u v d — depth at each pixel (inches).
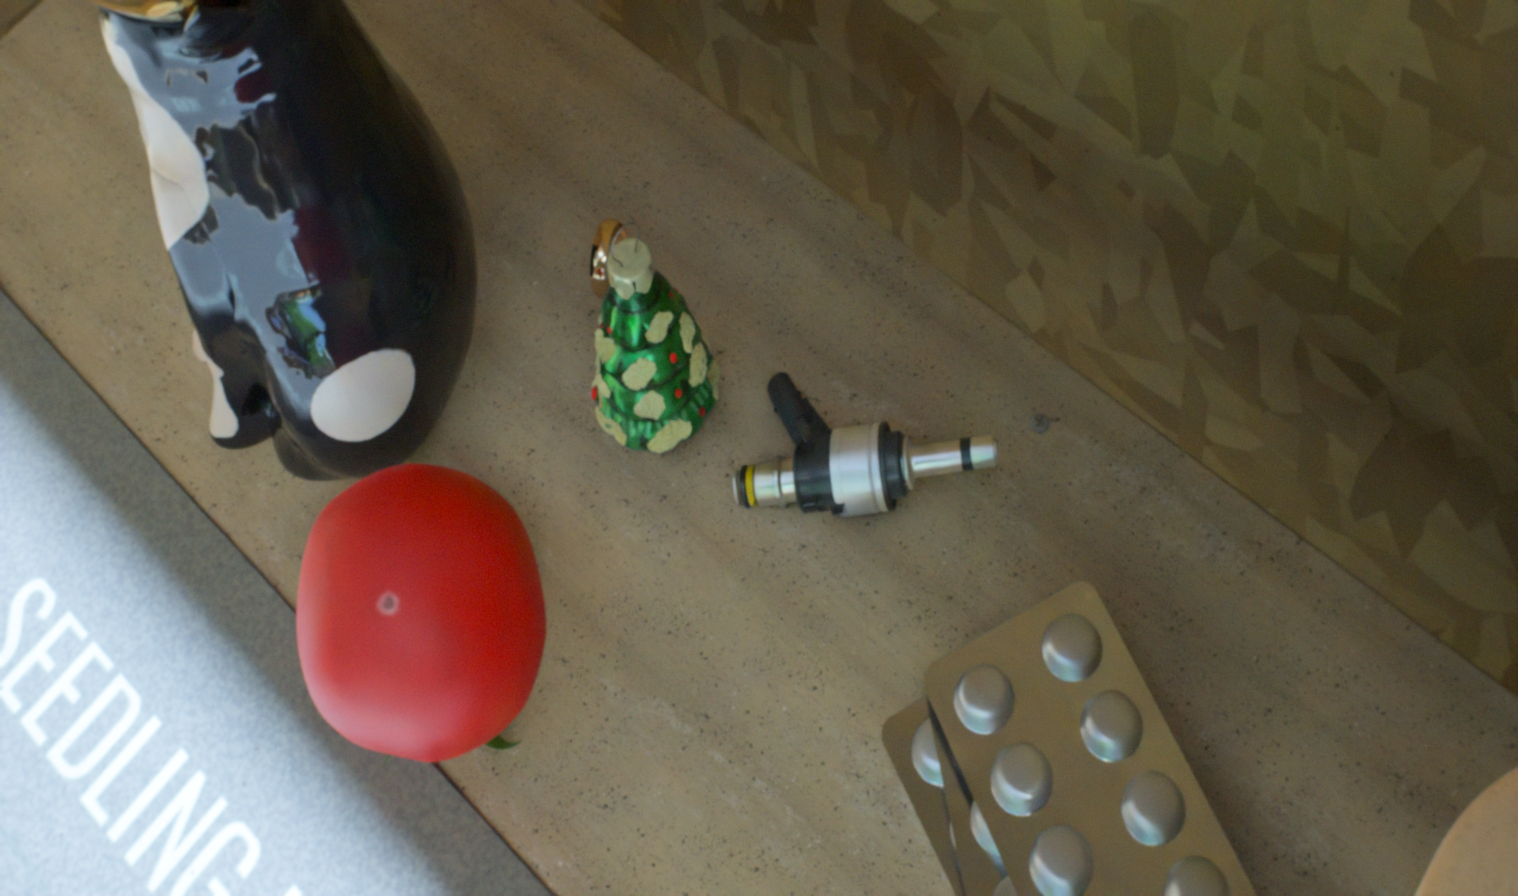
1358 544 22.71
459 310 18.35
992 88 22.74
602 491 18.34
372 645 14.86
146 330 20.11
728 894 16.02
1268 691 16.42
